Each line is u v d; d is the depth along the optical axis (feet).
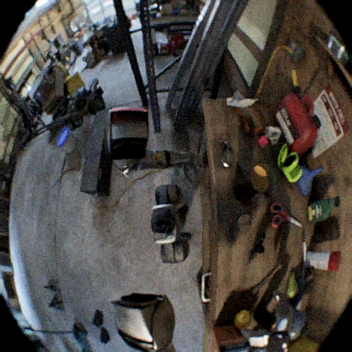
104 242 3.810
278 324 0.315
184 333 2.744
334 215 0.631
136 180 4.401
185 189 4.217
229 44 4.511
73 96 3.822
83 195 4.353
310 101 0.803
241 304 0.901
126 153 0.725
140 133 0.580
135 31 2.537
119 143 0.567
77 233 3.901
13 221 3.943
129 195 4.261
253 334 0.412
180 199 2.006
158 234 1.378
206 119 1.555
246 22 2.507
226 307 0.914
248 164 1.337
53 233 3.870
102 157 3.949
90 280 3.351
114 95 5.898
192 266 3.509
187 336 2.690
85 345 1.851
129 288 3.332
